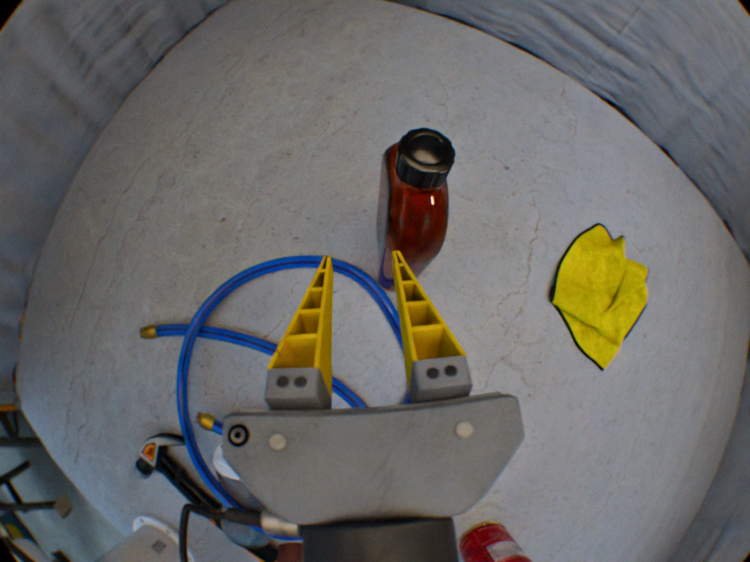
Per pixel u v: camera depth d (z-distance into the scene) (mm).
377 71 414
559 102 427
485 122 405
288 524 75
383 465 81
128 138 381
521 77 432
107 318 330
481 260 367
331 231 365
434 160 153
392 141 390
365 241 365
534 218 381
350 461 82
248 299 347
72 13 139
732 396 349
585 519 308
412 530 62
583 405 341
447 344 122
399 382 339
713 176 375
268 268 341
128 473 291
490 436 85
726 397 348
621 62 340
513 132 405
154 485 293
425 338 127
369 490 76
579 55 384
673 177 426
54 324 319
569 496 317
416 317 141
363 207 372
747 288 403
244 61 413
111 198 361
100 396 309
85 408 301
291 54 417
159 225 357
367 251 363
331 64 414
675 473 319
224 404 324
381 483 77
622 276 344
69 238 346
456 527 308
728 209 397
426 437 87
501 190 386
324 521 69
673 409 342
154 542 234
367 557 56
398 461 82
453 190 382
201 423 266
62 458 273
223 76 406
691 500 302
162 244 353
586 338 347
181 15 389
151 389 319
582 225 385
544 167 397
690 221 410
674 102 317
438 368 107
